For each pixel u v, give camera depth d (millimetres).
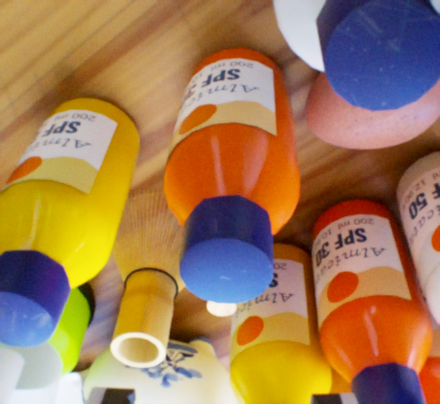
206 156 237
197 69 315
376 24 156
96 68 331
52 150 288
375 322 295
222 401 414
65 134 301
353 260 329
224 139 238
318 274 348
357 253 332
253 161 235
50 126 313
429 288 293
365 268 321
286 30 205
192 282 220
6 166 376
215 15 309
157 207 392
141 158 368
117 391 192
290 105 301
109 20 313
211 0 304
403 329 294
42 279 240
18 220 256
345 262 331
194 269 215
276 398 315
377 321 295
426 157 349
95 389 192
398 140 291
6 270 238
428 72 163
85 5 308
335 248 345
